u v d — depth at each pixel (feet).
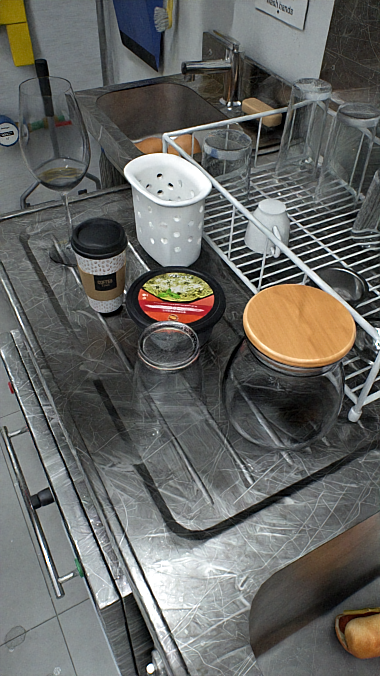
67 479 2.168
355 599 2.174
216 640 1.312
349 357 2.019
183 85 3.753
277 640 2.044
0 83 5.174
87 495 2.122
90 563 1.937
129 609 1.990
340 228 2.576
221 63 3.297
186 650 1.294
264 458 1.702
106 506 1.532
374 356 1.870
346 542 1.629
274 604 1.707
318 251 2.481
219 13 3.592
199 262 2.396
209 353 2.003
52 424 2.351
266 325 1.470
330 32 2.756
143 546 1.467
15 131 5.327
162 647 1.290
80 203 2.655
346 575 2.021
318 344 1.426
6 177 5.844
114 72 5.628
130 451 1.683
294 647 2.048
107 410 1.785
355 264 2.245
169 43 4.350
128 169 2.174
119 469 1.630
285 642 2.053
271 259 2.428
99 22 4.901
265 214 2.177
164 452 1.706
